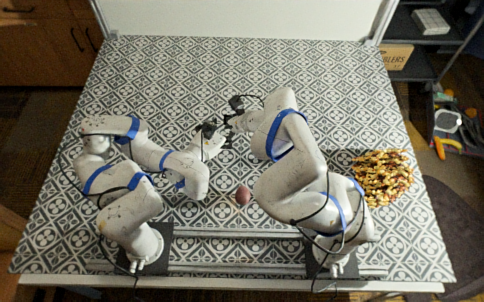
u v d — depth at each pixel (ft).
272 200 2.176
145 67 5.240
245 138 4.478
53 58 7.055
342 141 4.487
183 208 3.873
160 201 2.800
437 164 7.158
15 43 6.704
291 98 3.096
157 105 4.784
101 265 3.383
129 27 5.570
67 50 6.872
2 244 4.160
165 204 3.896
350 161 4.304
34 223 3.723
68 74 7.468
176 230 3.634
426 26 6.958
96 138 3.067
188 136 4.476
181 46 5.554
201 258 3.545
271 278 3.449
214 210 3.868
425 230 3.783
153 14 5.348
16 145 7.192
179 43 5.599
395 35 7.024
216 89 4.994
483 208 6.580
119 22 5.487
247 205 3.914
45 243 3.596
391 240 3.706
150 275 3.431
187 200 3.933
